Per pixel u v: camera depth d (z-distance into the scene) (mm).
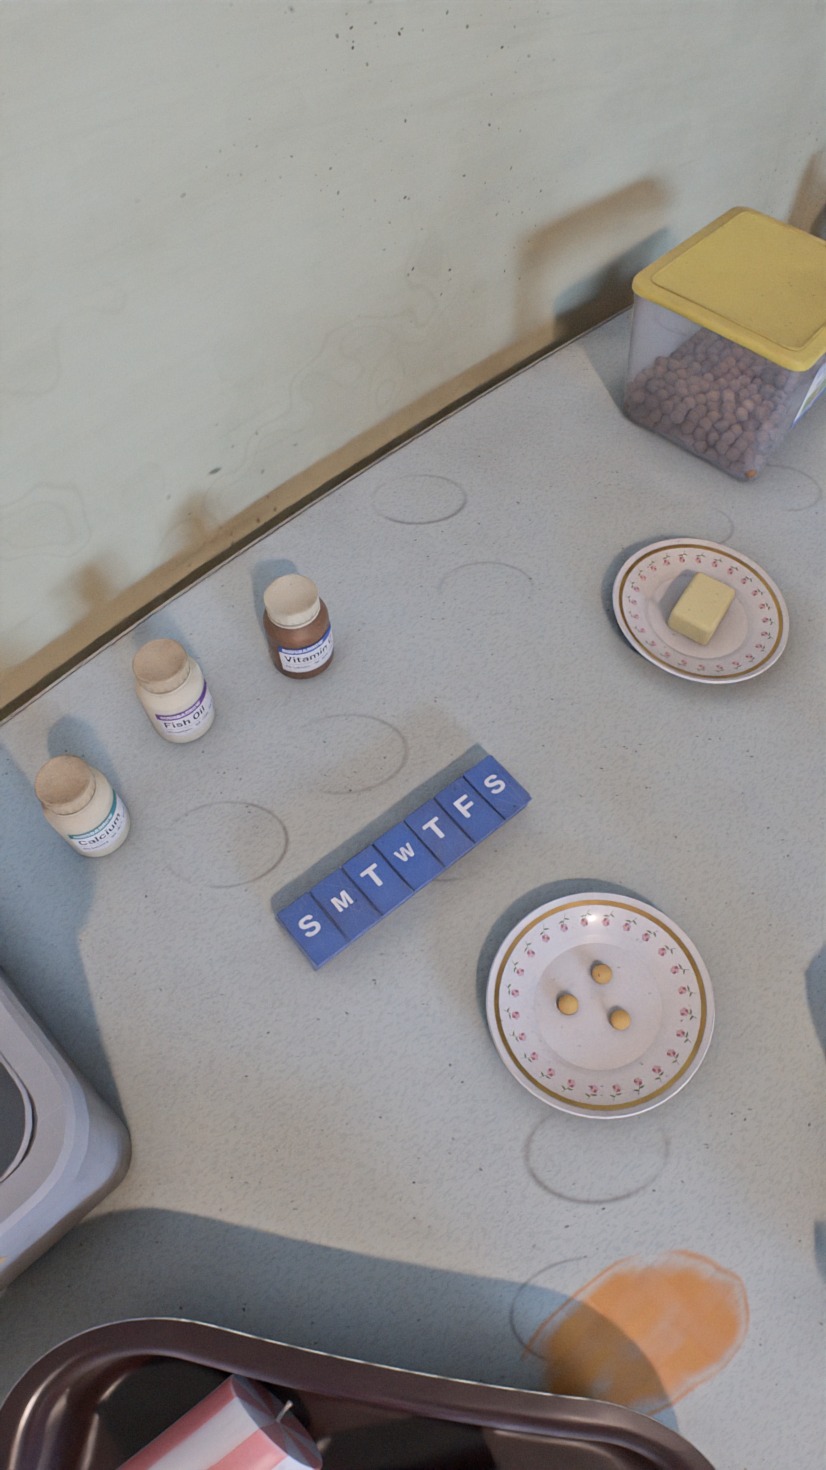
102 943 563
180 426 648
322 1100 516
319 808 611
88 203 467
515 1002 535
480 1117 511
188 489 701
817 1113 506
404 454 780
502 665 668
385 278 692
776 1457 405
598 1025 533
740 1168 492
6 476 562
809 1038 530
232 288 592
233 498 748
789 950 559
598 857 593
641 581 694
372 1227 479
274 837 600
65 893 580
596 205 814
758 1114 508
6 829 603
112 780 622
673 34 696
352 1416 423
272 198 559
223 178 520
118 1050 529
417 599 699
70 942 563
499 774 599
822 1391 423
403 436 862
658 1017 534
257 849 596
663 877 585
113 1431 413
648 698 654
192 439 667
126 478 644
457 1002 546
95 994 546
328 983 552
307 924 548
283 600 605
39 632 682
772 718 645
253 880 585
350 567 715
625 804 612
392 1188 491
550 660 670
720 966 555
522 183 720
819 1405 418
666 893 580
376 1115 512
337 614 692
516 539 730
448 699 654
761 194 1024
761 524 741
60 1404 384
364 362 747
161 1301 455
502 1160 498
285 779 622
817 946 559
